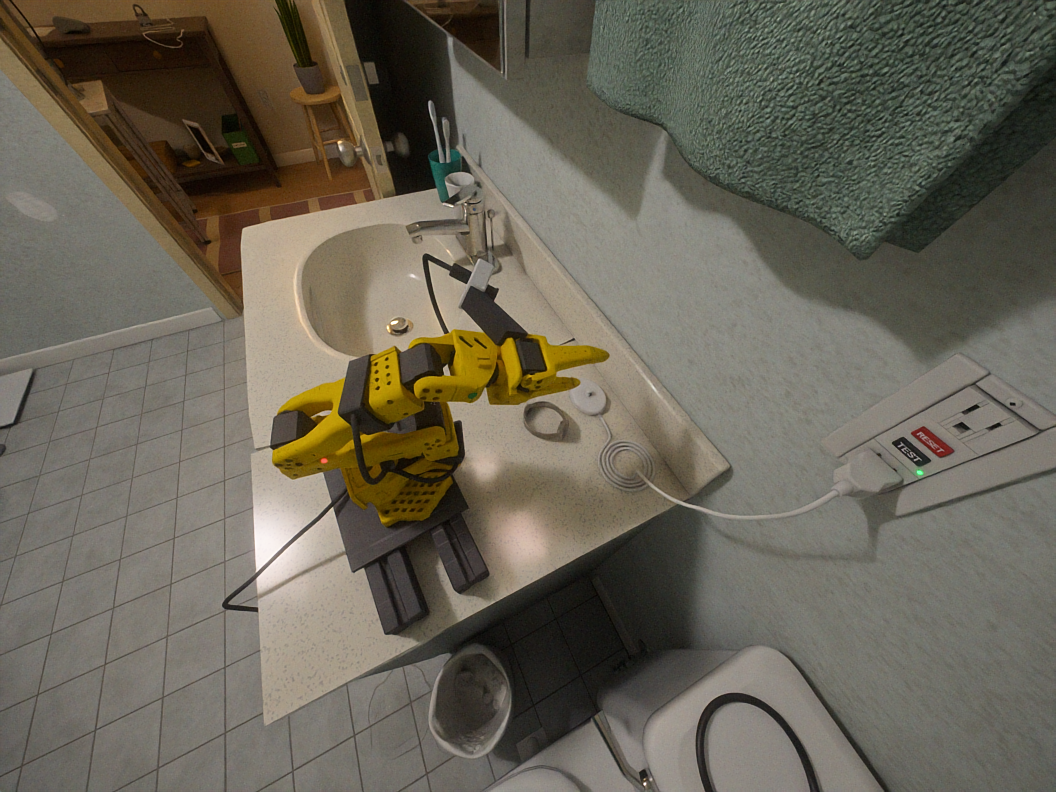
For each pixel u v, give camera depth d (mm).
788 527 369
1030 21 114
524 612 1112
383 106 1429
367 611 396
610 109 395
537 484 483
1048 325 178
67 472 1327
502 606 606
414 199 891
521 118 575
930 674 290
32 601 1096
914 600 281
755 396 351
